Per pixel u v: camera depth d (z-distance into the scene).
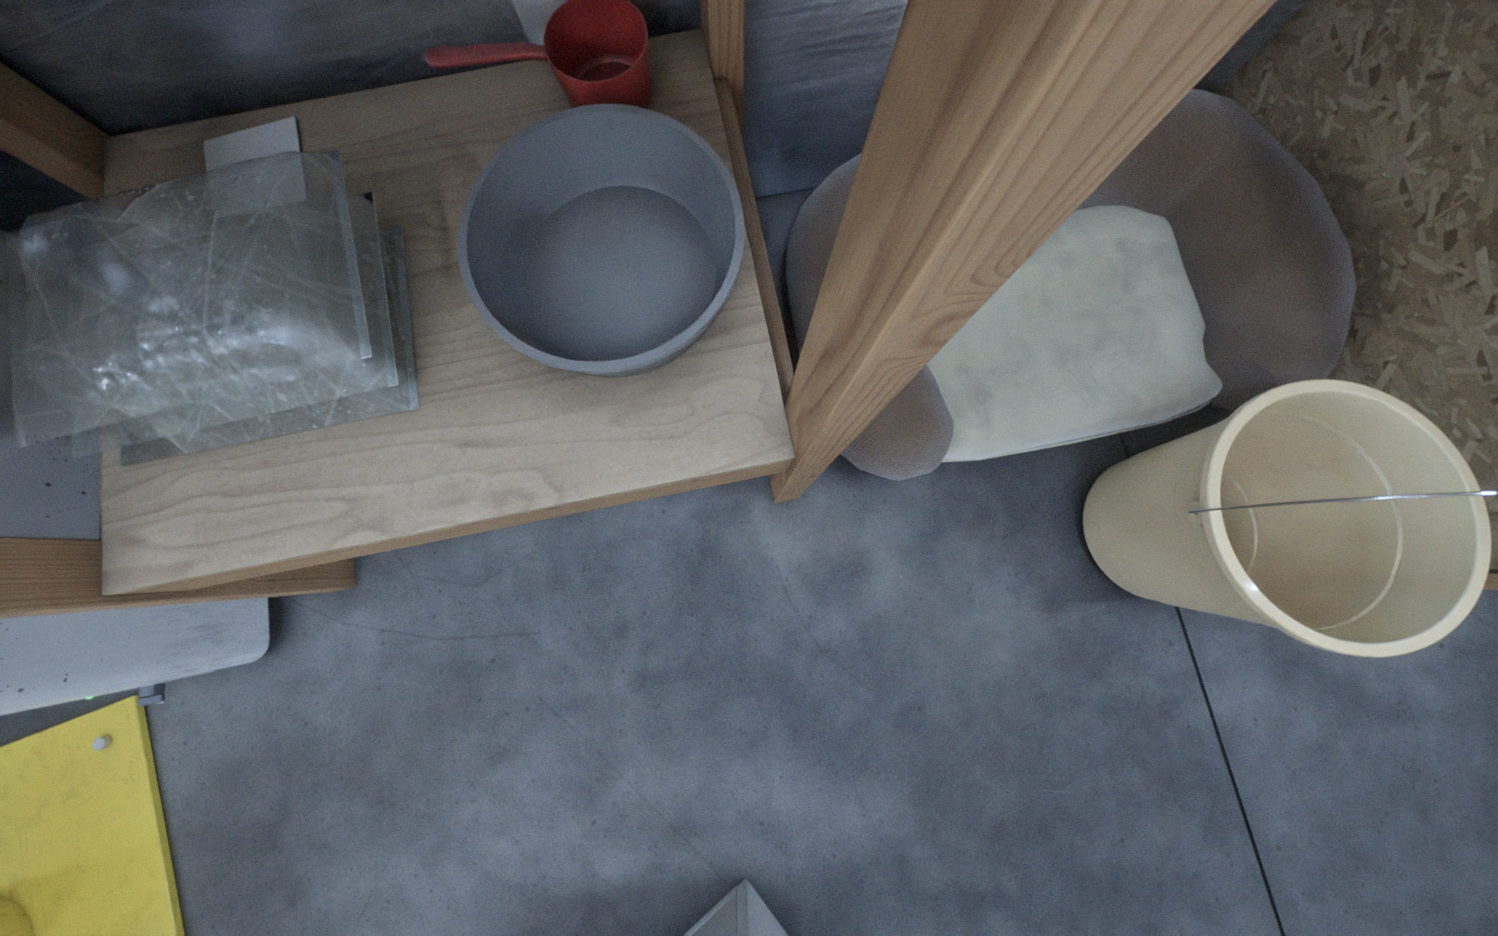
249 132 0.535
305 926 0.704
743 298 0.502
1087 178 0.122
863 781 0.723
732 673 0.749
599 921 0.700
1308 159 0.730
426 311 0.505
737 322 0.499
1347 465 0.600
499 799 0.726
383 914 0.705
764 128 0.726
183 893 0.713
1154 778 0.718
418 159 0.532
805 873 0.706
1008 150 0.108
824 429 0.339
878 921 0.695
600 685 0.749
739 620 0.760
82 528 0.546
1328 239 0.657
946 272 0.155
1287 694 0.733
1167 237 0.773
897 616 0.758
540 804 0.724
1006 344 0.766
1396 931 0.684
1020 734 0.730
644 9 0.544
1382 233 0.668
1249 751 0.722
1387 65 0.635
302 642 0.765
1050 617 0.755
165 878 0.706
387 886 0.711
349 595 0.775
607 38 0.527
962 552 0.771
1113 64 0.091
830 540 0.777
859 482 0.791
